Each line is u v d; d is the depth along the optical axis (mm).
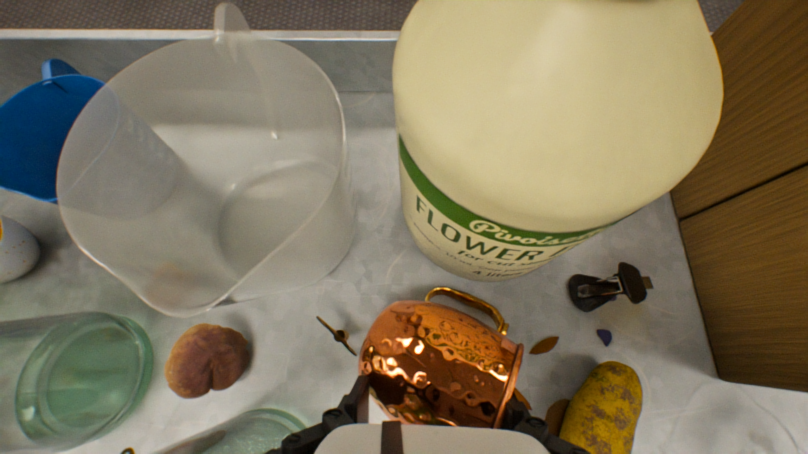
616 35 111
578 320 292
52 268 314
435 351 204
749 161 250
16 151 279
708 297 283
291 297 302
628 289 250
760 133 243
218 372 259
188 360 245
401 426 152
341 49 322
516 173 132
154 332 293
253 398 275
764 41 241
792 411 266
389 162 346
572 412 248
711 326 280
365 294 302
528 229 157
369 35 312
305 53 328
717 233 276
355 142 355
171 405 274
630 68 115
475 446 135
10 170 270
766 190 238
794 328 219
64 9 1628
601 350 283
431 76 142
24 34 319
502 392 191
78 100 298
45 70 280
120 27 1583
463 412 190
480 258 221
